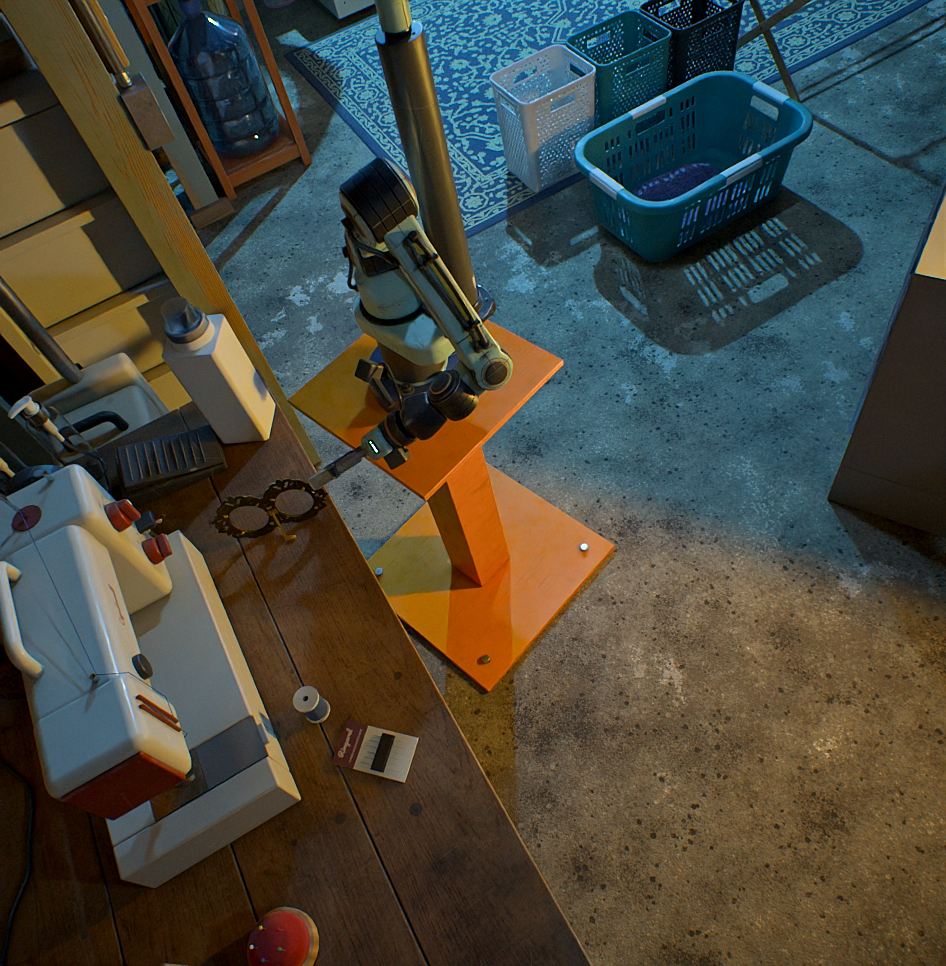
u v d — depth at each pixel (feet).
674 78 8.415
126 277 5.221
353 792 2.891
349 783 2.912
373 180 2.541
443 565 6.139
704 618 5.613
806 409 6.461
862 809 4.784
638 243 7.550
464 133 9.374
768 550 5.825
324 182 9.310
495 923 2.583
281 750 2.994
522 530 6.201
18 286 4.907
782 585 5.658
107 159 4.399
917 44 8.942
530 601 5.850
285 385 7.568
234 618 3.379
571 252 7.963
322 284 8.303
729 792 4.958
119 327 5.434
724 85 7.892
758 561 5.789
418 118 2.880
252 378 3.778
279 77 8.689
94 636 2.428
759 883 4.655
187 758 2.454
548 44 10.176
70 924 2.792
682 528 6.038
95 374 4.831
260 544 3.572
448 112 9.676
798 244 7.513
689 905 4.651
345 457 3.168
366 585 3.365
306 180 9.390
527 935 2.549
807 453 6.230
